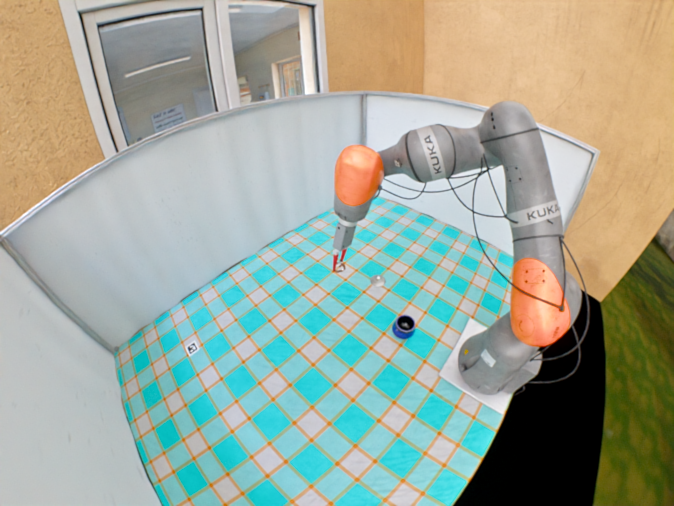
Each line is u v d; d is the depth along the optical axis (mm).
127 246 625
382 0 930
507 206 408
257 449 475
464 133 427
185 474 369
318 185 1270
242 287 968
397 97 1039
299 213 1257
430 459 429
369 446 485
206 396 591
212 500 324
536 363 447
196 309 873
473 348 595
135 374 604
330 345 750
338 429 531
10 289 202
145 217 652
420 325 783
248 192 965
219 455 443
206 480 371
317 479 413
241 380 648
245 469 421
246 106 728
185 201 755
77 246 454
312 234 1239
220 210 899
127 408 488
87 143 404
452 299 857
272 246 1178
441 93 1750
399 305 860
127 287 668
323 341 763
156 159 593
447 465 403
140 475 303
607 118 722
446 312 813
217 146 750
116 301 646
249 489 373
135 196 590
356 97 1135
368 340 756
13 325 179
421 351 704
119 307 664
